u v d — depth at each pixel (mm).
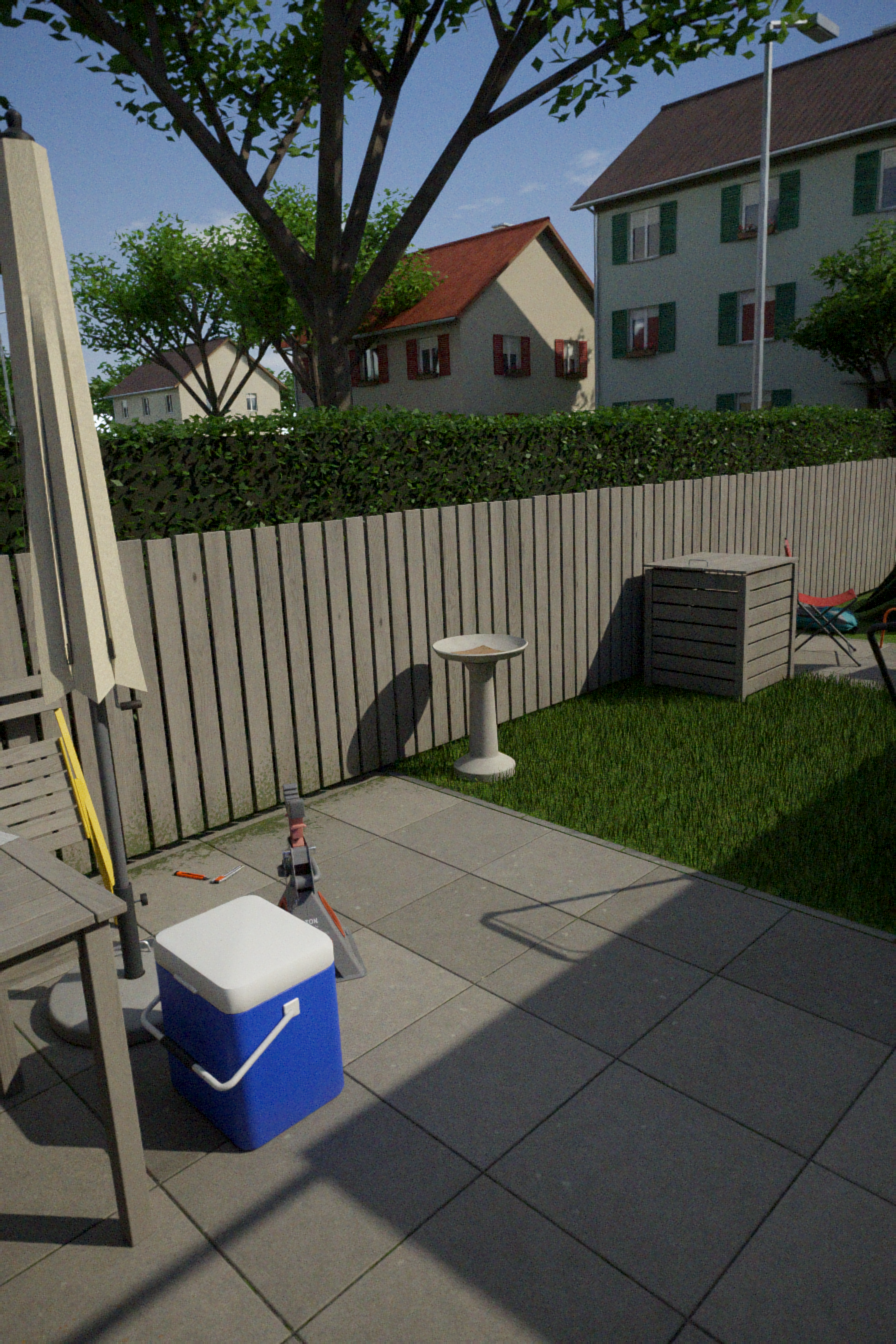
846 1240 1757
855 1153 1968
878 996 2506
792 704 5129
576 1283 1693
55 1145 2096
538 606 5027
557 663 5222
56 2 8909
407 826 3773
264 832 3778
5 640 3048
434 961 2776
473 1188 1921
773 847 3431
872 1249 1736
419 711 4481
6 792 2949
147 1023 2184
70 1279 1750
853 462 7794
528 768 4381
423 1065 2310
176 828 3610
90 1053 2417
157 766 3511
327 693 4055
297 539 3830
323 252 9959
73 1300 1706
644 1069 2259
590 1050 2337
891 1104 2105
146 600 3387
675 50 10098
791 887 3125
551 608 5114
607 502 5351
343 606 4053
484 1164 1983
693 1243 1767
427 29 10347
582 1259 1742
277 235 10006
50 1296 1716
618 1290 1676
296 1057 2090
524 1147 2027
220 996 1960
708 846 3464
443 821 3807
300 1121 2136
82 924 1622
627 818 3703
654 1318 1619
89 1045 2432
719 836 3501
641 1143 2023
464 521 4524
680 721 4899
